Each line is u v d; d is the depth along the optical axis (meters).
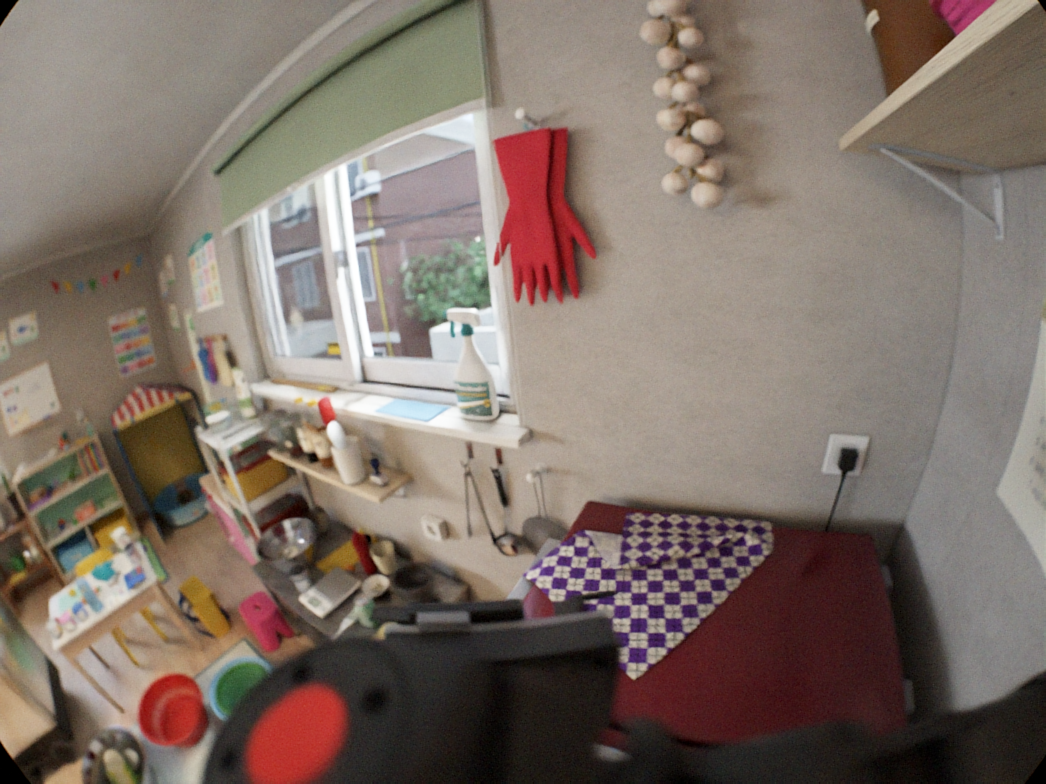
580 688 0.053
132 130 0.781
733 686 0.375
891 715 0.231
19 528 0.974
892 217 0.428
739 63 0.459
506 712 0.052
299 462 1.300
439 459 1.101
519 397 0.897
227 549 2.005
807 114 0.441
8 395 1.083
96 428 1.859
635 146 0.601
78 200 0.972
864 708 0.263
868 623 0.380
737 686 0.373
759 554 0.585
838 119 0.416
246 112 1.062
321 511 1.574
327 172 0.917
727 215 0.574
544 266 0.712
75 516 1.584
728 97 0.494
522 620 0.155
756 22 0.409
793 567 0.539
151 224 1.994
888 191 0.416
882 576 0.448
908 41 0.180
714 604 0.512
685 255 0.632
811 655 0.375
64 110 0.399
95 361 1.841
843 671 0.330
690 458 0.752
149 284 2.227
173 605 1.374
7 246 0.738
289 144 0.968
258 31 0.654
